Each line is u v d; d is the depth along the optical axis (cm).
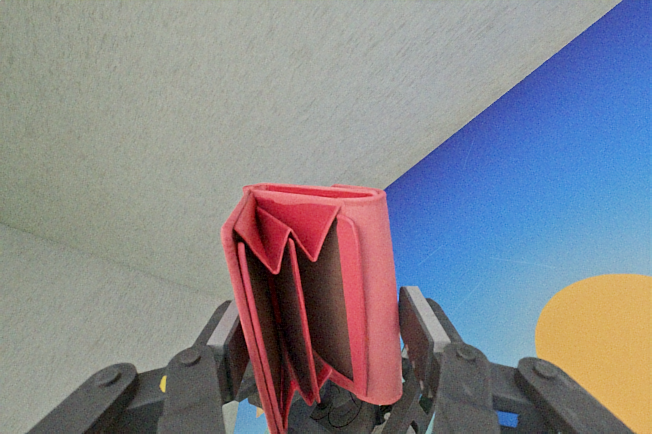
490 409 6.0
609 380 28.9
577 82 46.8
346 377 13.2
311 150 73.3
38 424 6.1
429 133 70.0
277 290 14.8
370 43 55.6
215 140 70.9
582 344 31.7
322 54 56.9
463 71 59.5
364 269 11.0
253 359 9.5
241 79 60.3
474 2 51.0
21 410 76.1
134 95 62.6
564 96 47.4
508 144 51.4
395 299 11.7
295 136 70.3
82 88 61.4
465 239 49.0
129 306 104.9
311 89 62.0
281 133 69.7
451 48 56.4
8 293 85.7
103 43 55.2
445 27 53.8
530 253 40.1
